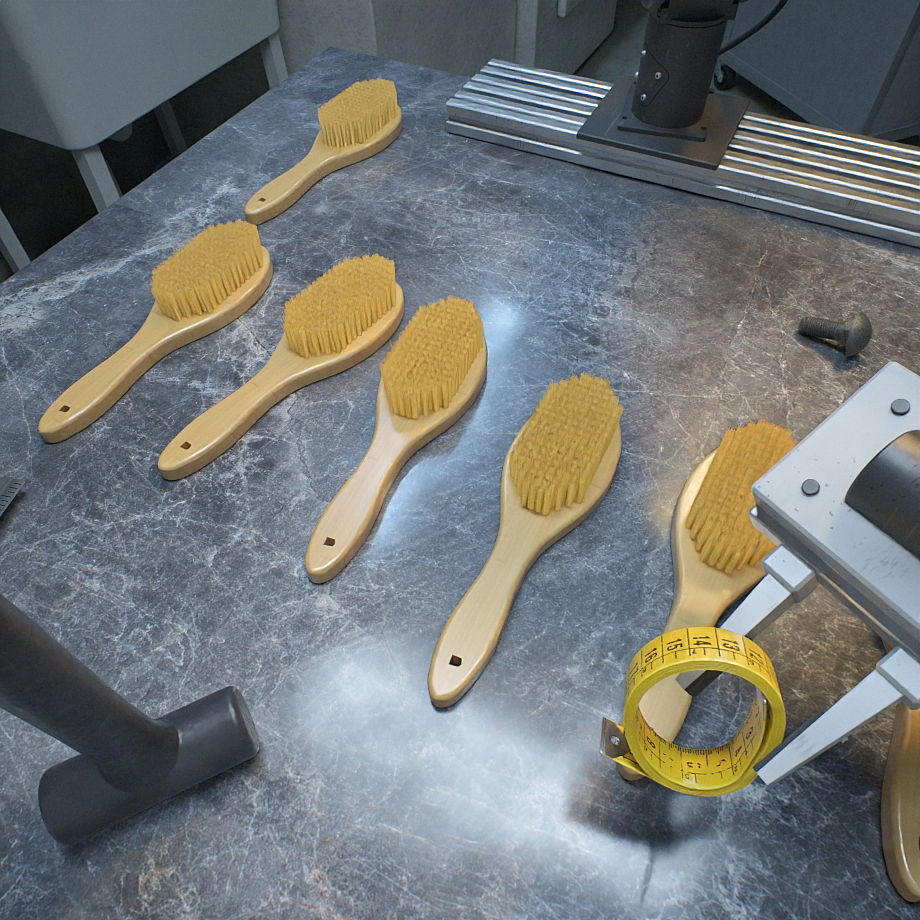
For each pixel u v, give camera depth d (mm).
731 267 561
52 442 455
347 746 339
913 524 228
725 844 312
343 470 441
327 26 1392
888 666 235
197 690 357
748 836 314
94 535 414
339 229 597
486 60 1816
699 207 612
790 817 319
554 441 414
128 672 363
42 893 303
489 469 440
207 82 1647
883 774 329
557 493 393
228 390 484
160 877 307
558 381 486
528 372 492
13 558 405
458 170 652
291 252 579
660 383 484
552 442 415
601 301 537
